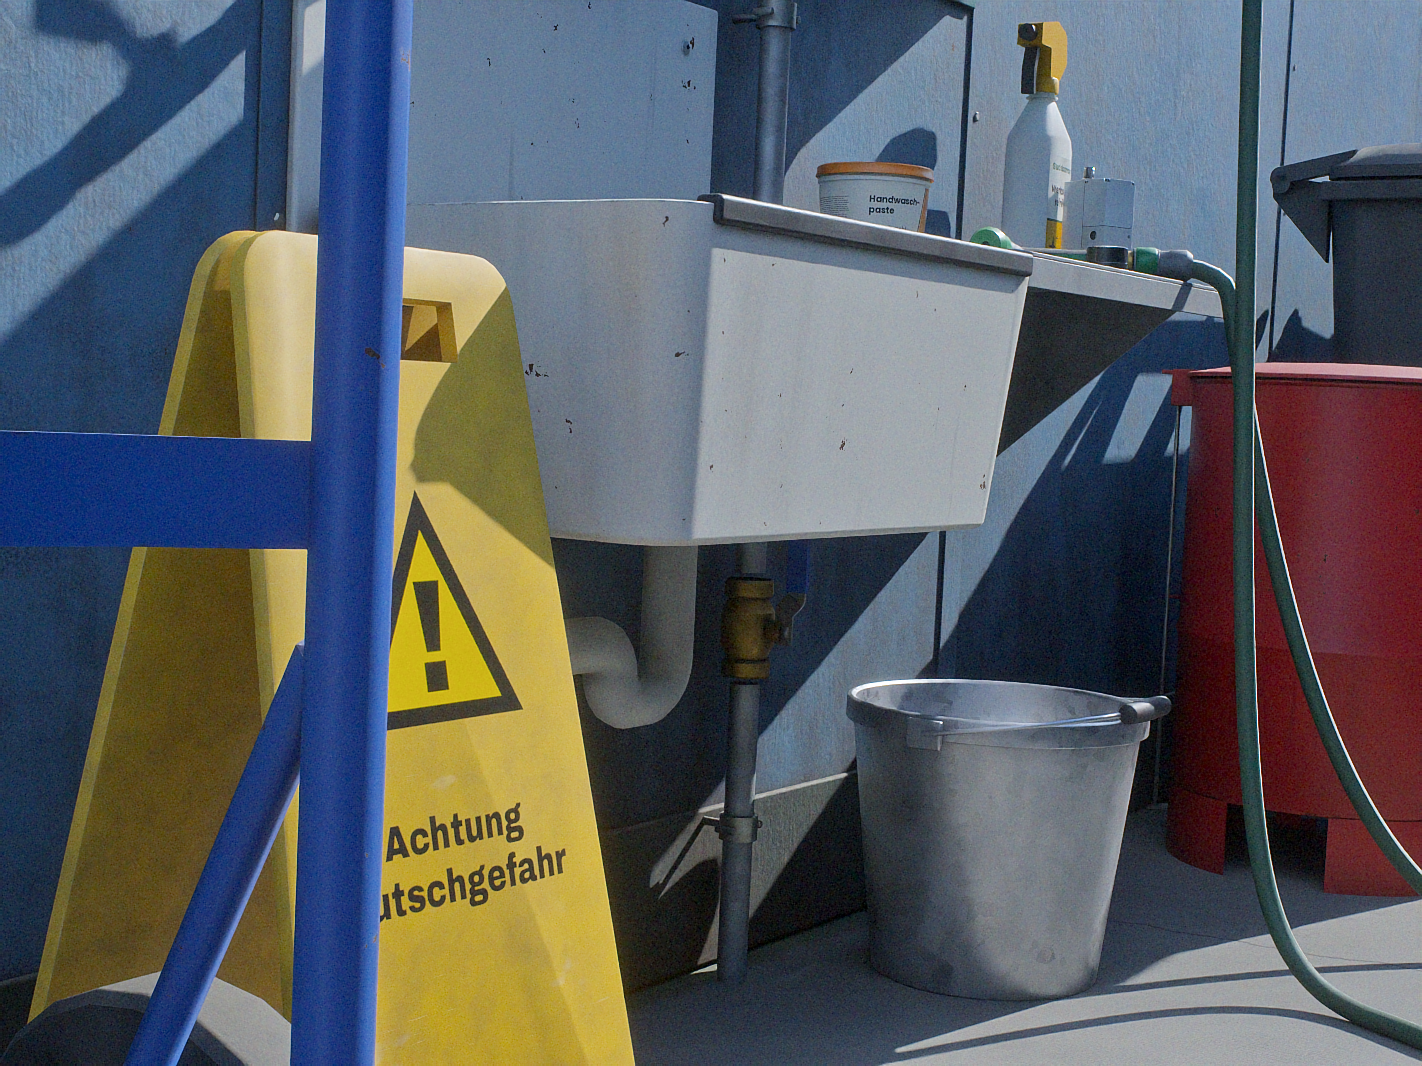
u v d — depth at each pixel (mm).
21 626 1250
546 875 1162
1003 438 2293
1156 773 2607
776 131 1805
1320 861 2487
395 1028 1048
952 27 2176
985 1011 1802
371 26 740
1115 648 2664
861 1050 1677
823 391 1381
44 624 1264
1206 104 2789
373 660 759
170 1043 824
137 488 738
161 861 1140
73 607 1281
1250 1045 1738
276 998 1253
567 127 1633
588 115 1654
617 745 1770
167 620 1092
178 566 1088
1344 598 2300
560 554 1685
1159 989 1897
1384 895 2316
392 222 751
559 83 1621
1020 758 1795
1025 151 2191
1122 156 2569
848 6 1998
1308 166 2790
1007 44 2285
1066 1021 1783
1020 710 2048
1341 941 2105
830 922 2087
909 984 1867
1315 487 2306
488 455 1171
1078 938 1852
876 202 1866
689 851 1860
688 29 1760
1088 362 2234
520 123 1585
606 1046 1185
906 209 1875
